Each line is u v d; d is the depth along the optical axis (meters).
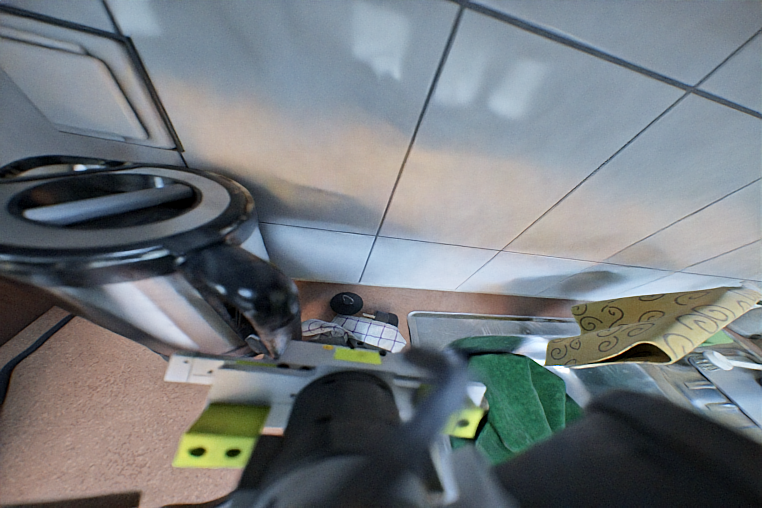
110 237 0.111
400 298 0.425
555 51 0.156
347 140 0.201
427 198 0.262
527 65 0.162
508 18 0.143
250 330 0.237
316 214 0.275
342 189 0.246
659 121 0.199
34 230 0.105
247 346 0.260
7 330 0.249
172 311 0.152
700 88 0.179
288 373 0.121
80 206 0.122
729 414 0.392
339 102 0.176
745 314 0.572
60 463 0.196
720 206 0.295
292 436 0.089
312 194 0.250
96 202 0.127
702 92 0.183
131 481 0.197
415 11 0.138
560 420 0.408
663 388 0.397
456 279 0.434
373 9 0.136
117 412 0.228
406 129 0.196
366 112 0.183
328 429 0.083
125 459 0.206
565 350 0.319
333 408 0.096
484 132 0.201
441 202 0.268
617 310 0.349
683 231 0.337
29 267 0.094
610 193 0.268
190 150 0.203
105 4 0.131
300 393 0.118
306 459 0.073
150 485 0.198
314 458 0.073
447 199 0.265
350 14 0.137
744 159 0.236
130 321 0.148
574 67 0.164
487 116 0.190
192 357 0.129
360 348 0.176
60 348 0.257
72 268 0.098
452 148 0.212
